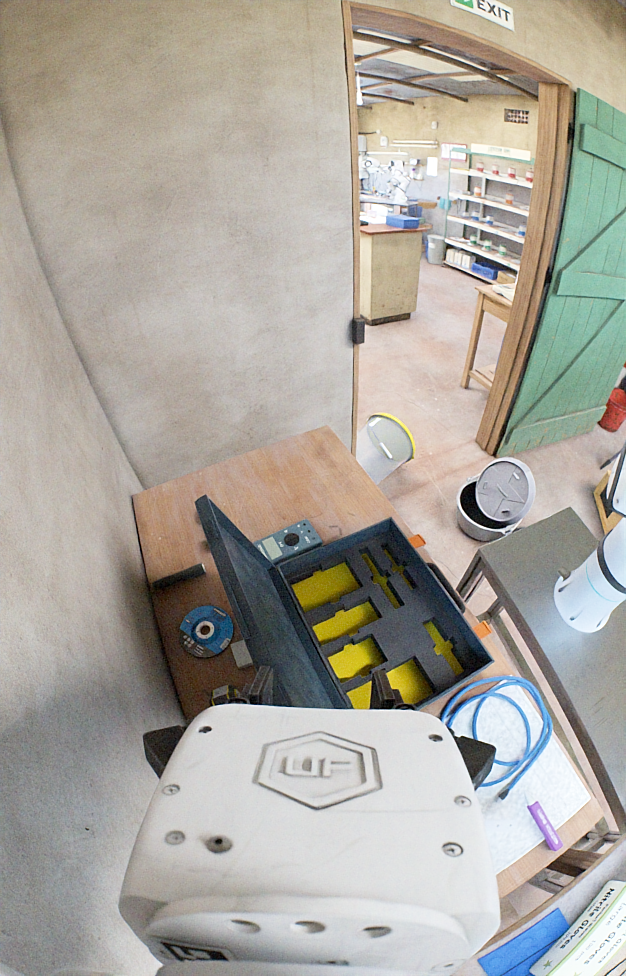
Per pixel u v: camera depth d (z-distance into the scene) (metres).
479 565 0.846
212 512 0.496
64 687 0.302
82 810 0.213
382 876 0.053
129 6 0.237
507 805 0.451
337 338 1.146
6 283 0.425
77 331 0.789
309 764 0.100
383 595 0.716
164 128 0.529
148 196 0.639
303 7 0.354
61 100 0.371
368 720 0.127
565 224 1.042
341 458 1.018
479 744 0.132
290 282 0.949
